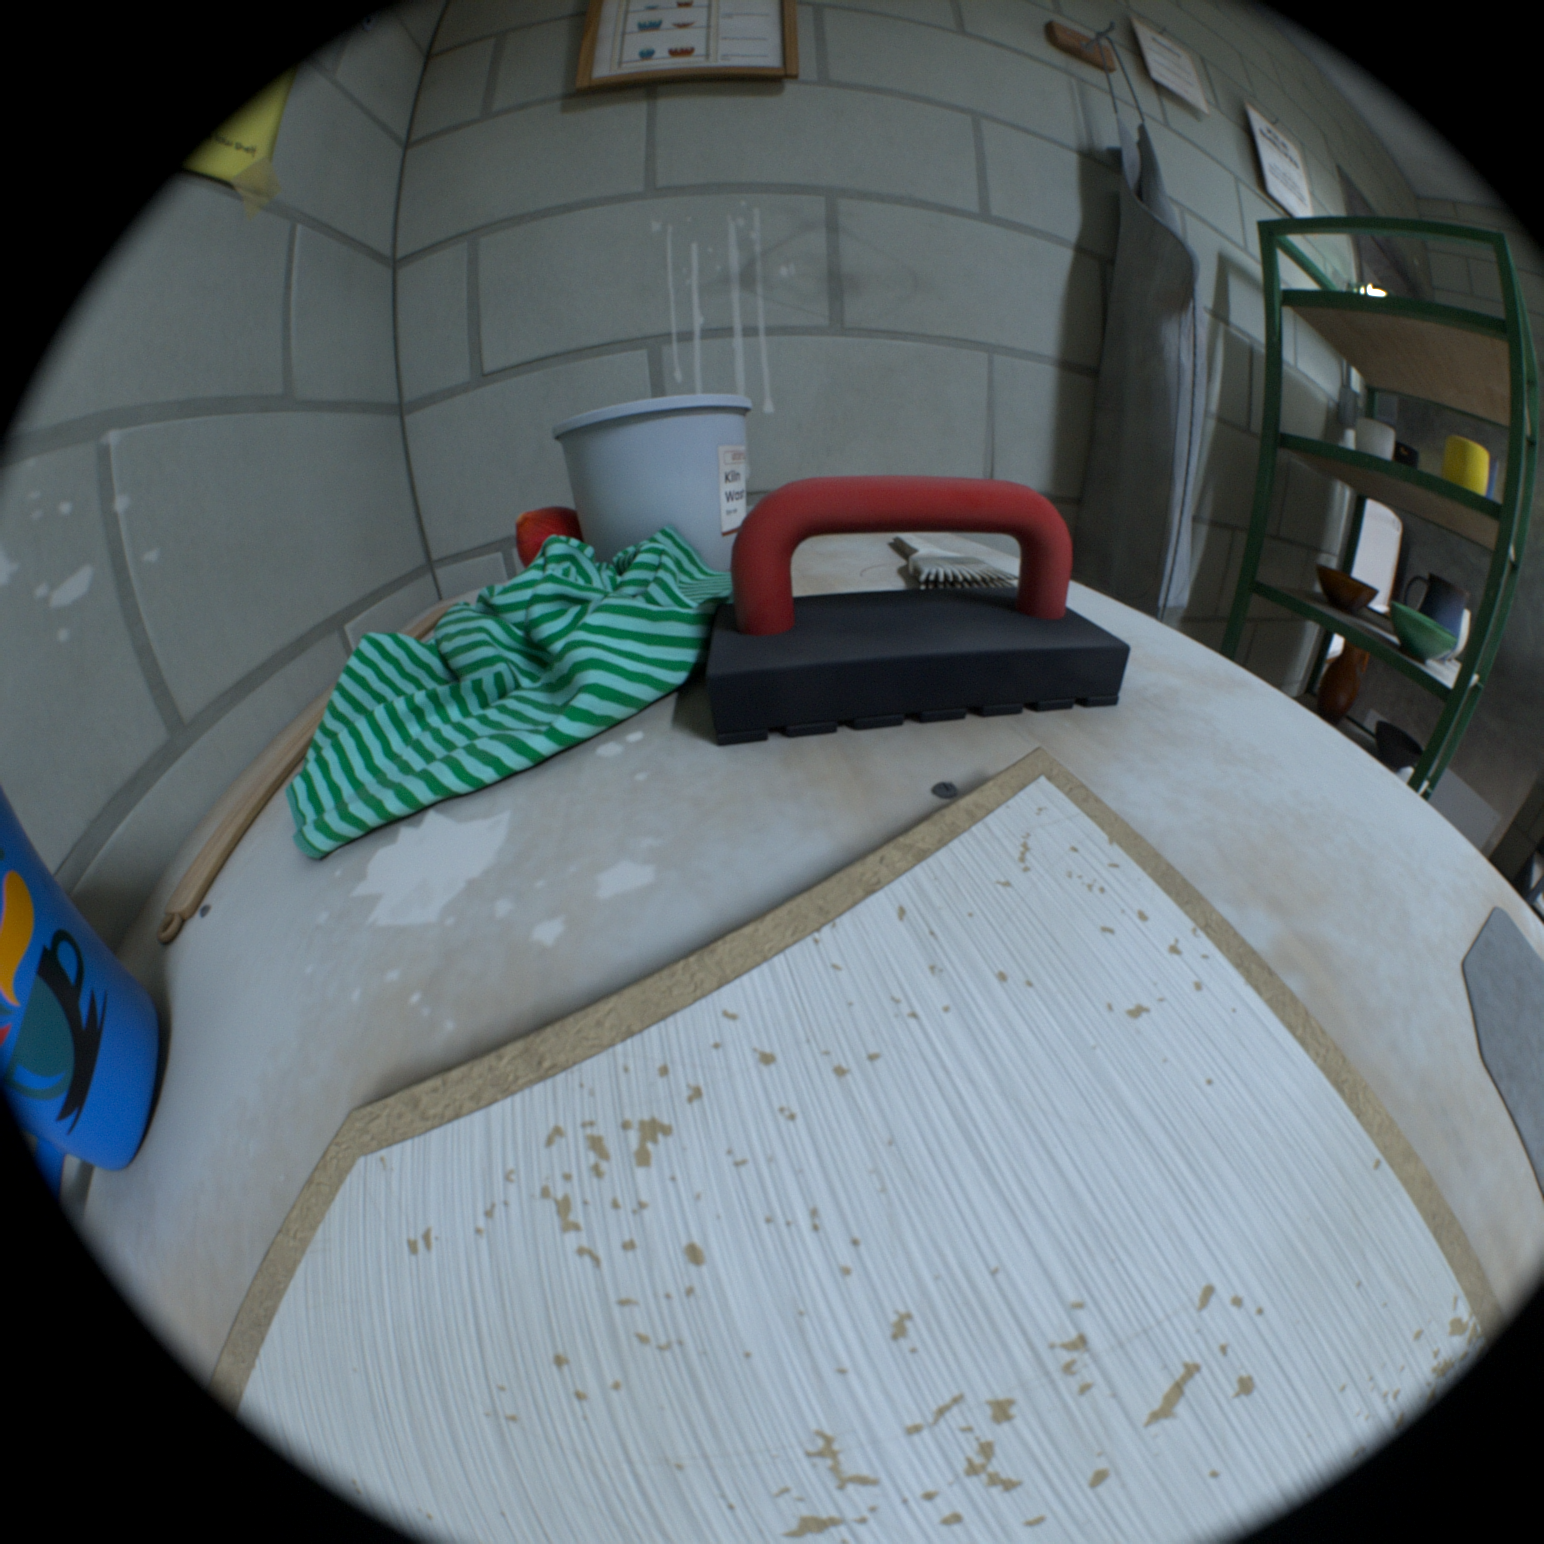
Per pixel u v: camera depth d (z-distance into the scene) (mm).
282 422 159
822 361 435
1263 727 159
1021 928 78
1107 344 444
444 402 340
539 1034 63
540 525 339
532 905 104
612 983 88
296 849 115
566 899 106
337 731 162
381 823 121
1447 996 50
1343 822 109
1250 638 865
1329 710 759
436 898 103
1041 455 551
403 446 346
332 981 77
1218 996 60
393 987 80
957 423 508
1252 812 118
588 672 158
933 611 184
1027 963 72
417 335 278
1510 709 578
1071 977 69
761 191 290
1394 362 272
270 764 156
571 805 135
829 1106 55
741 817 129
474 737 163
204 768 135
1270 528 703
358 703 169
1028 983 69
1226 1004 59
